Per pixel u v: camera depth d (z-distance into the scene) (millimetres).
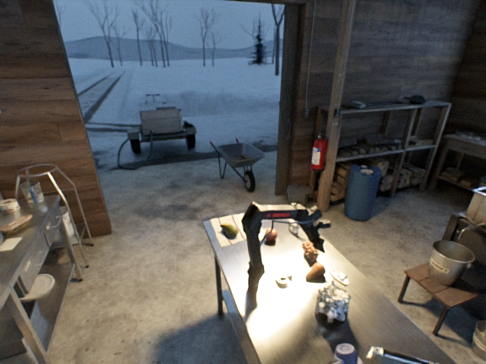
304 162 3741
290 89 3408
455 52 3883
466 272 2127
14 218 1843
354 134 3848
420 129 4275
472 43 3839
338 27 3123
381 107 3334
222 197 4022
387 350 1000
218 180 4585
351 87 3512
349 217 3470
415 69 3759
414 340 1065
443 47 3771
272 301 1238
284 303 1228
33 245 1612
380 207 3750
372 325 1126
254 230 1118
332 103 3033
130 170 4992
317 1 2920
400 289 2413
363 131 3883
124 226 3324
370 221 3426
